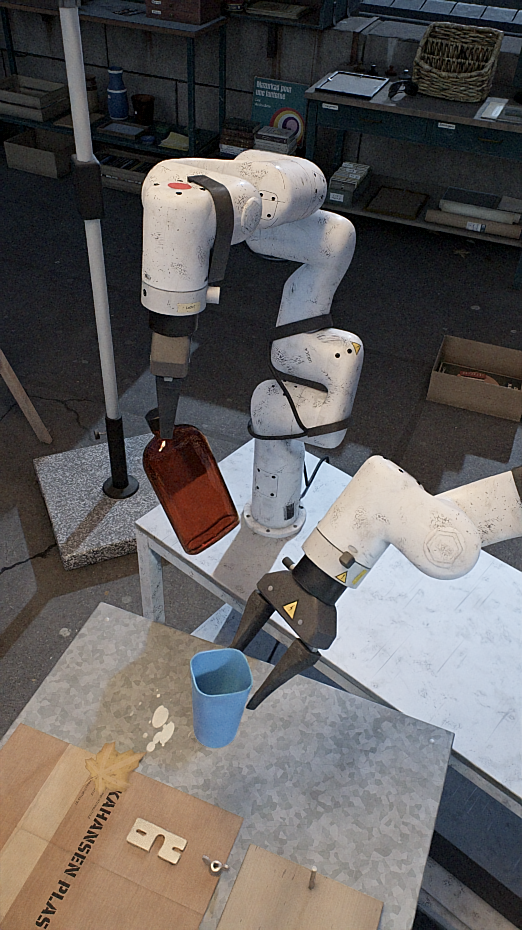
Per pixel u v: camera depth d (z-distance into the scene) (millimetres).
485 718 1209
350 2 4166
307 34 4012
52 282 3636
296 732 1075
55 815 971
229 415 2924
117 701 1099
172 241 821
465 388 2965
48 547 2376
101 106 4693
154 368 888
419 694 1236
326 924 882
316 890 908
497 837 1456
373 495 790
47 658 2076
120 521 2384
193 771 1026
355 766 1042
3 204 4269
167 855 935
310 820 985
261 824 978
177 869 930
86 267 3765
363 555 799
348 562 781
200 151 4211
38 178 4570
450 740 1078
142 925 884
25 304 3472
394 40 3882
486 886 1435
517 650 1309
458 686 1250
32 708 1085
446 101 3556
